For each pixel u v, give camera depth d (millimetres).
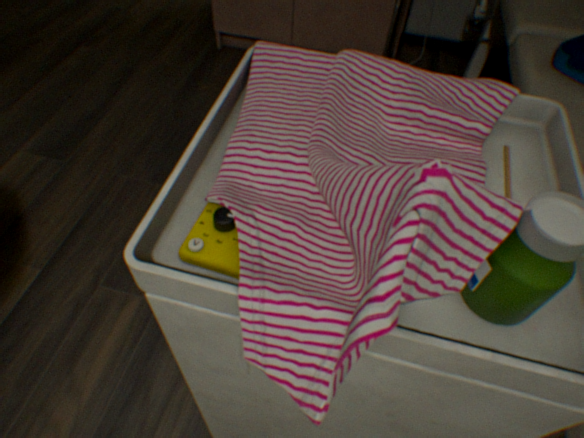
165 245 380
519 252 295
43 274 1270
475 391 343
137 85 1899
